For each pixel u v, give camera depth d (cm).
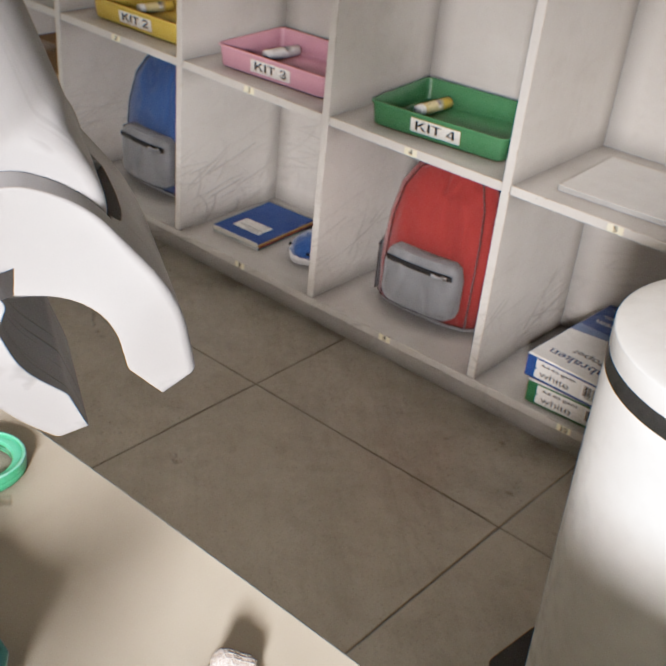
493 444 207.8
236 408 210.9
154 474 191.3
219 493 188.3
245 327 238.1
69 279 36.4
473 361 211.4
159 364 41.0
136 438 199.9
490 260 200.0
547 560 180.7
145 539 69.6
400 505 189.6
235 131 260.2
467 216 216.8
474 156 202.3
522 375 215.8
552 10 176.9
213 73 232.9
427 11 225.1
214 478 191.7
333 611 166.4
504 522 188.3
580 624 119.4
